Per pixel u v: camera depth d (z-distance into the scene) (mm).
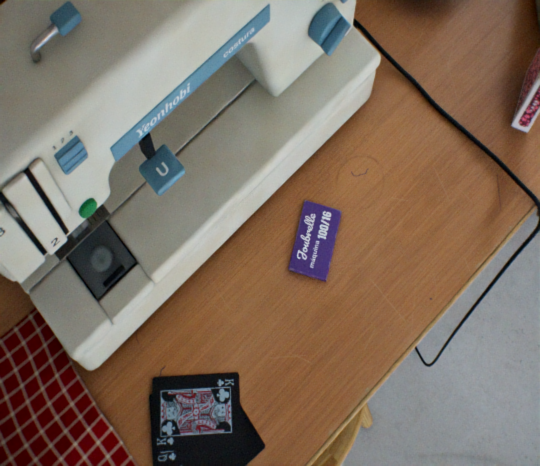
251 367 723
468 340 1494
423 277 751
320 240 758
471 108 812
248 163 701
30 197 495
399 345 729
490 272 1539
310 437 702
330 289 747
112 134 531
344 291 747
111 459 694
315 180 785
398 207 775
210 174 698
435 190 781
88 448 696
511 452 1425
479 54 833
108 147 538
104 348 684
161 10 508
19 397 713
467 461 1420
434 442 1431
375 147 797
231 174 697
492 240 763
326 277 746
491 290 1527
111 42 500
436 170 788
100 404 712
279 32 626
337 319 738
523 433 1436
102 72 493
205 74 573
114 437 699
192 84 568
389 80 823
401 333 733
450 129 804
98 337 655
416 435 1436
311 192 781
